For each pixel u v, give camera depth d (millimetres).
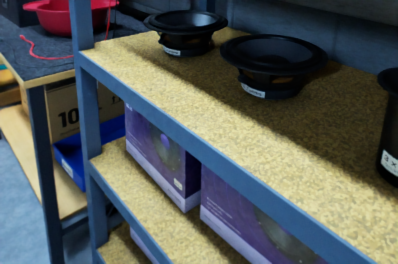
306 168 444
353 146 494
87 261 1081
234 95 632
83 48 823
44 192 944
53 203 971
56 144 1296
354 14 872
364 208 383
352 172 440
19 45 1071
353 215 372
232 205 653
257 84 602
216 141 492
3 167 1476
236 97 624
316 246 365
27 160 1289
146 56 802
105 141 1417
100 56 790
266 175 428
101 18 1197
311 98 633
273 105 601
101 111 1508
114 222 1228
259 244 619
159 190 814
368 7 842
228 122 542
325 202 389
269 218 588
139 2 1677
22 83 840
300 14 993
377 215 374
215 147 479
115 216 1253
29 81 845
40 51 1028
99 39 1159
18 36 1154
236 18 1192
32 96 859
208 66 760
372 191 409
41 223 1210
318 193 402
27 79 843
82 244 1138
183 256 653
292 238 559
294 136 512
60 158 1252
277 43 709
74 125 1427
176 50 795
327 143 499
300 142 498
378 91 674
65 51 1037
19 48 1045
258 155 465
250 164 447
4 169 1465
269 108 591
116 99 1553
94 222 971
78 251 1113
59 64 940
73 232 1181
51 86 1315
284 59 650
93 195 946
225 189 659
